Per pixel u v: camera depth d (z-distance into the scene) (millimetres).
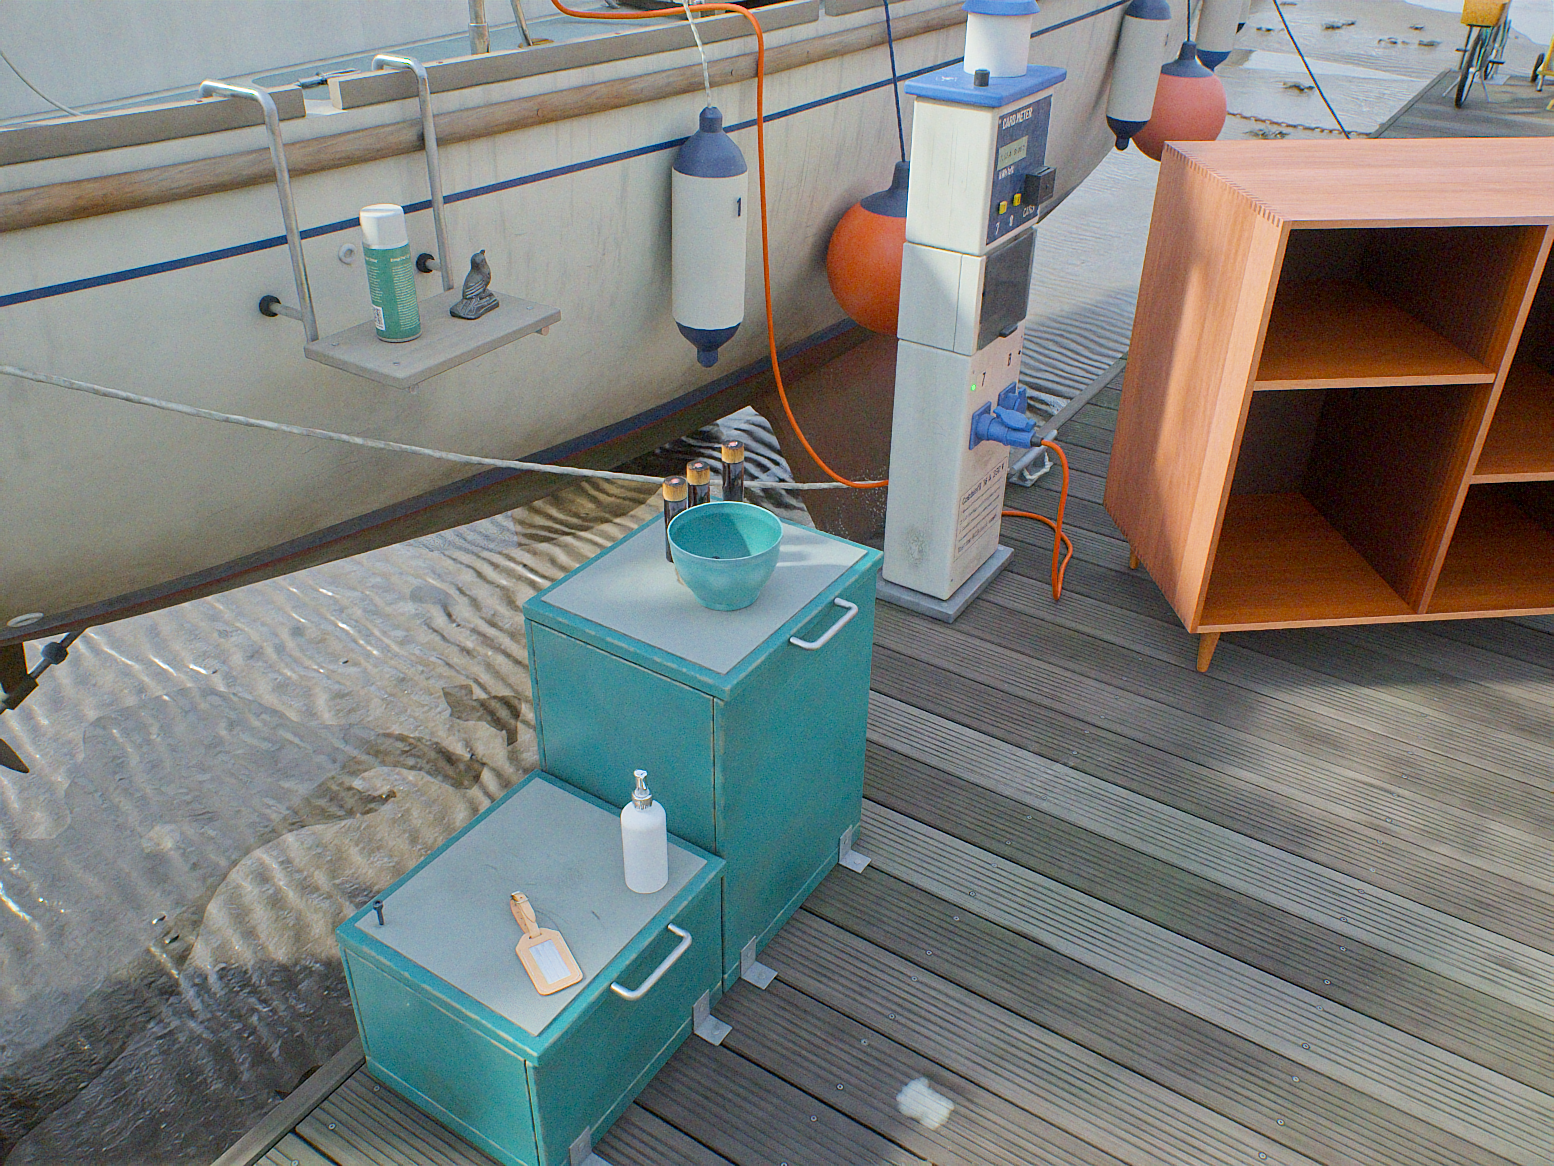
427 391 2334
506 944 1669
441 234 2069
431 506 2791
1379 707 2629
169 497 2078
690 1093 1830
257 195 1856
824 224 3028
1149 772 2444
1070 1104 1827
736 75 2480
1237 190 2295
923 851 2252
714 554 1871
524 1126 1638
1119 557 3121
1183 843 2282
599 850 1818
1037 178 2506
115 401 1863
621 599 1823
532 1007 1585
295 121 1857
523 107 2128
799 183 2838
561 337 2515
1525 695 2675
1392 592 2705
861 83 2863
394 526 2803
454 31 2356
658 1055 1840
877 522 4957
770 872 1983
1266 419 2962
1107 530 3232
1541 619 2920
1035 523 3256
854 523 4855
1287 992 2003
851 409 4830
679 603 1817
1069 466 3531
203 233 1821
